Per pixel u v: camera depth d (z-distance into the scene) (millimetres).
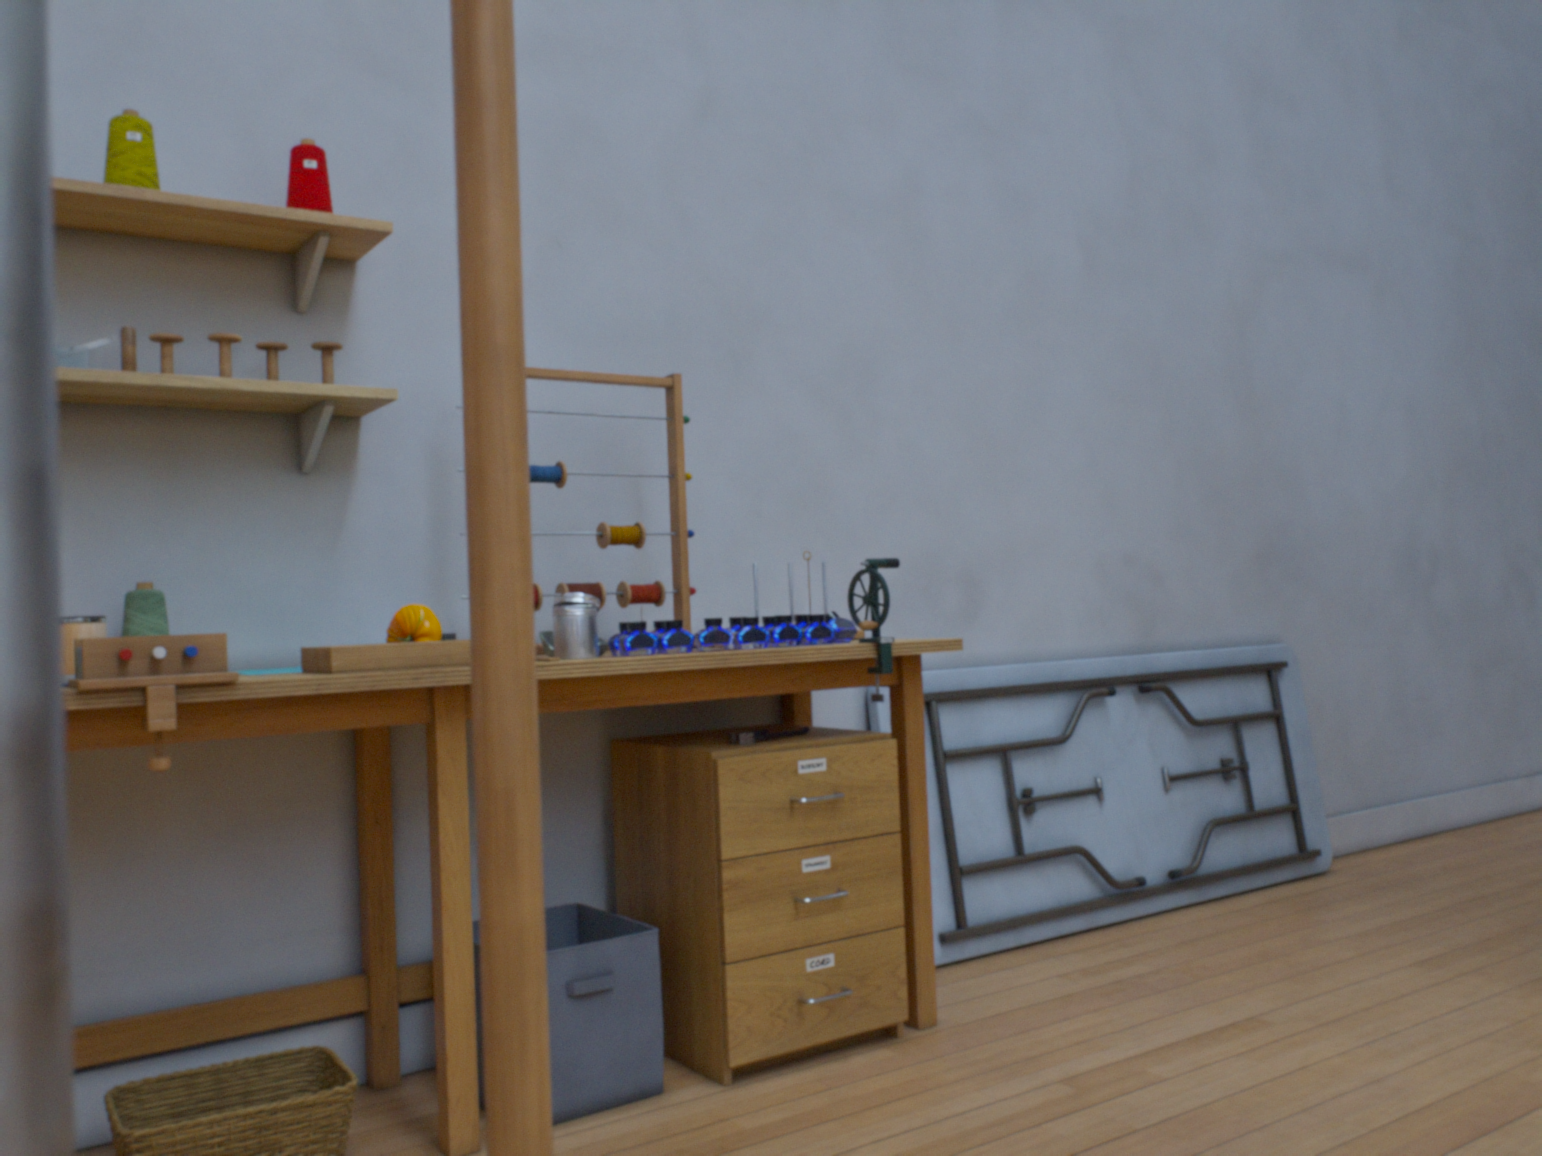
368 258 2798
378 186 2818
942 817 3487
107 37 2533
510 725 562
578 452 3053
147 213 2408
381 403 2612
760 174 3379
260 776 2626
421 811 2805
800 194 3448
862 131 3576
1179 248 4303
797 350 3418
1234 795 4153
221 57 2650
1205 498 4316
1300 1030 2797
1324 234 4765
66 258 2476
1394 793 4844
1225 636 4339
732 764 2624
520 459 571
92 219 2429
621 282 3137
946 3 3773
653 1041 2564
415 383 2843
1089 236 4063
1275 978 3182
